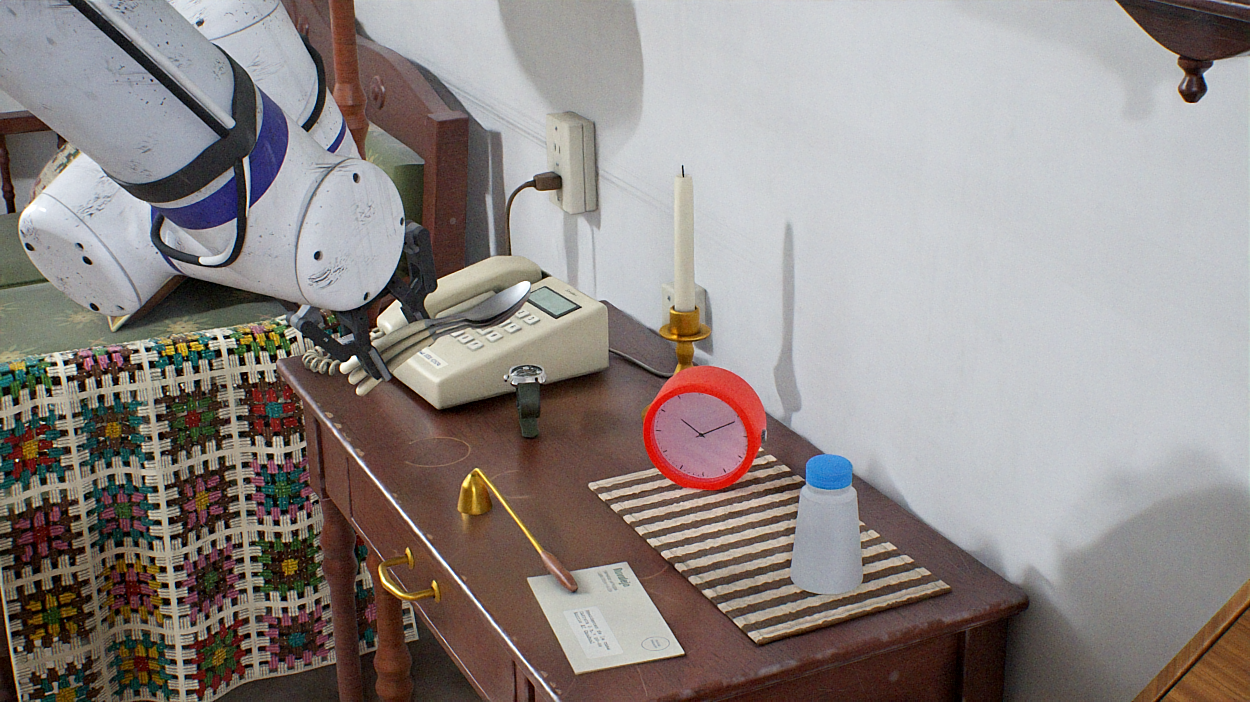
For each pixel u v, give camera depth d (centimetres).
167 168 103.1
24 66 94.4
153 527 238.8
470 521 164.0
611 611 147.7
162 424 235.2
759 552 156.5
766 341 186.8
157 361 233.7
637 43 202.4
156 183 103.8
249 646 253.7
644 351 202.9
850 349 171.6
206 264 112.6
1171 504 133.4
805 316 178.4
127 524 240.0
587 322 192.8
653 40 198.6
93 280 119.9
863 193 164.6
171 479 237.5
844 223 168.5
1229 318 124.5
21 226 119.9
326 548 208.3
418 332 147.1
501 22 239.2
